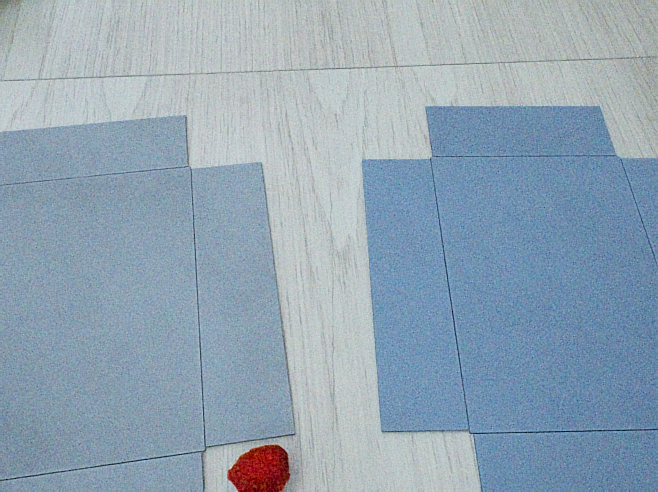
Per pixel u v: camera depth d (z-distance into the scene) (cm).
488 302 40.9
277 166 46.5
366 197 45.0
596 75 52.3
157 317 39.7
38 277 41.0
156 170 45.7
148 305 40.2
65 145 46.7
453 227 43.9
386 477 35.3
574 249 43.2
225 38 53.4
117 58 51.8
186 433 36.1
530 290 41.5
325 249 42.9
